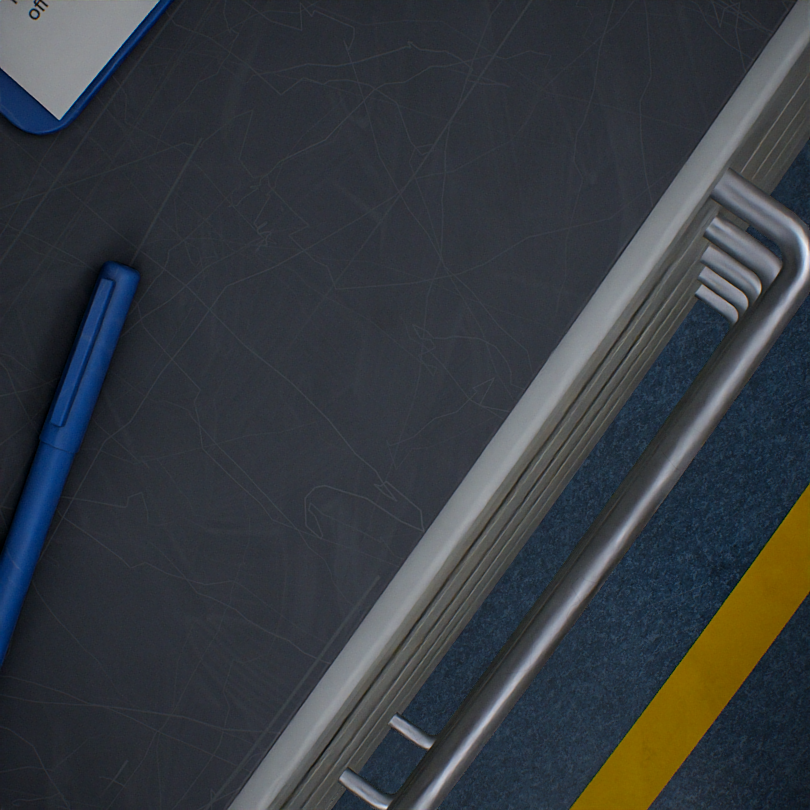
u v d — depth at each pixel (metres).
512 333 0.422
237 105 0.432
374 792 0.955
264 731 0.433
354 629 0.430
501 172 0.422
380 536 0.428
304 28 0.429
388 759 1.395
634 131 0.416
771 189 1.168
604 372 0.641
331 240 0.429
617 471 1.362
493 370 0.423
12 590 0.434
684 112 0.414
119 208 0.438
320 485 0.430
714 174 0.417
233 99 0.432
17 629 0.444
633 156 0.416
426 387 0.425
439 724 1.387
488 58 0.422
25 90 0.438
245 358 0.433
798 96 0.646
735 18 0.412
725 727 1.350
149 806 0.439
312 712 0.434
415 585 0.430
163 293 0.436
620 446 1.361
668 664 1.357
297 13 0.429
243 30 0.432
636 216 0.417
